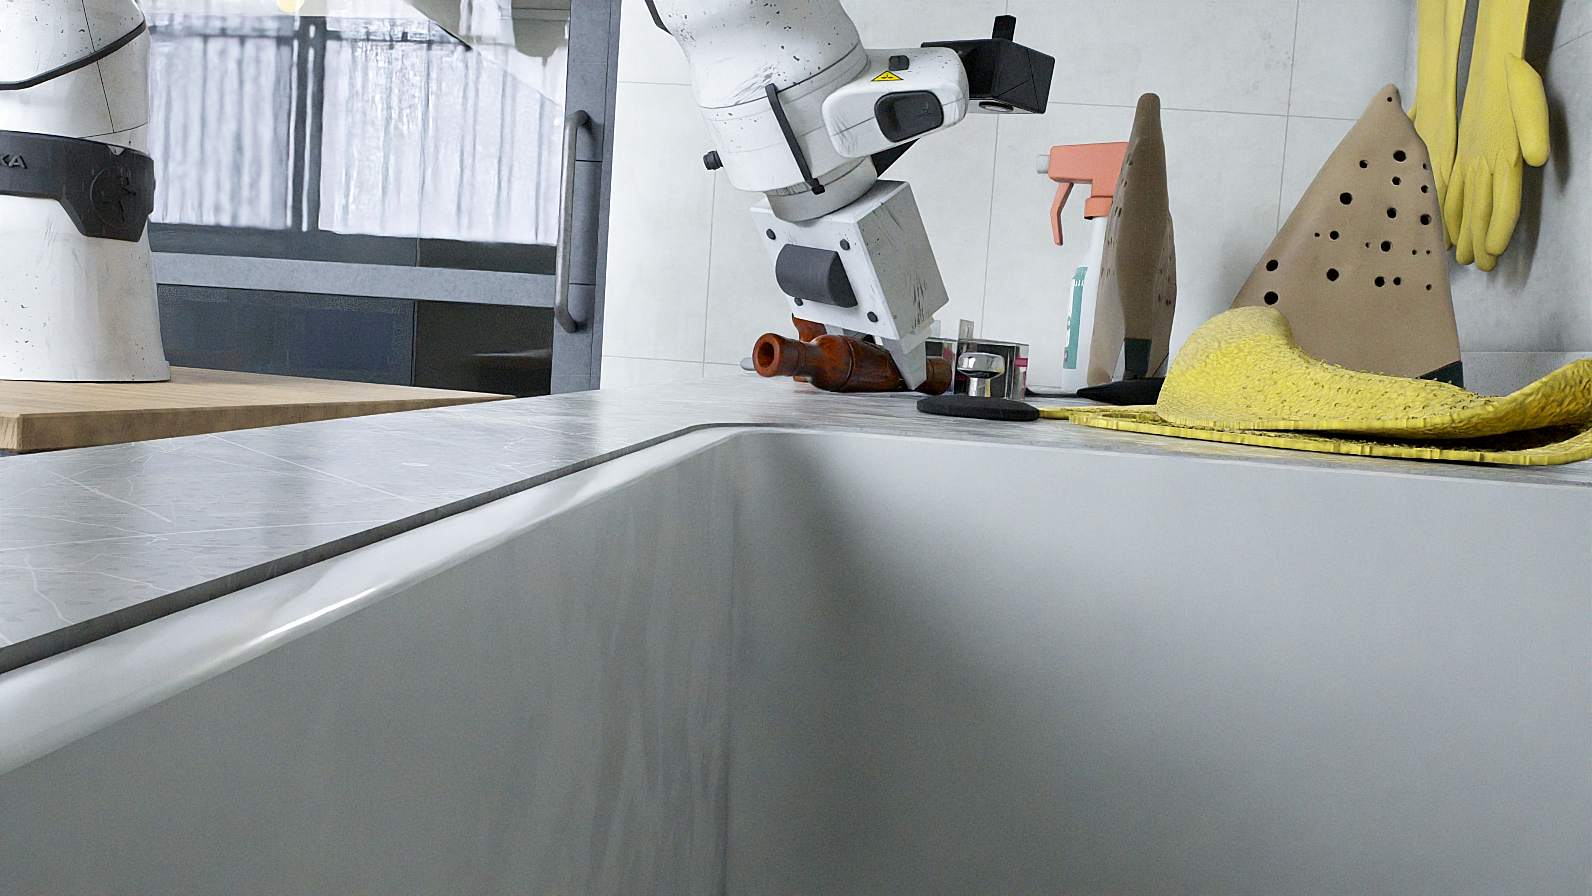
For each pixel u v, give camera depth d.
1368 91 1.221
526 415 0.334
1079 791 0.365
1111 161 0.996
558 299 1.328
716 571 0.309
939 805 0.369
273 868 0.093
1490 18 0.932
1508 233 0.901
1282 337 0.605
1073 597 0.363
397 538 0.138
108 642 0.087
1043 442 0.374
